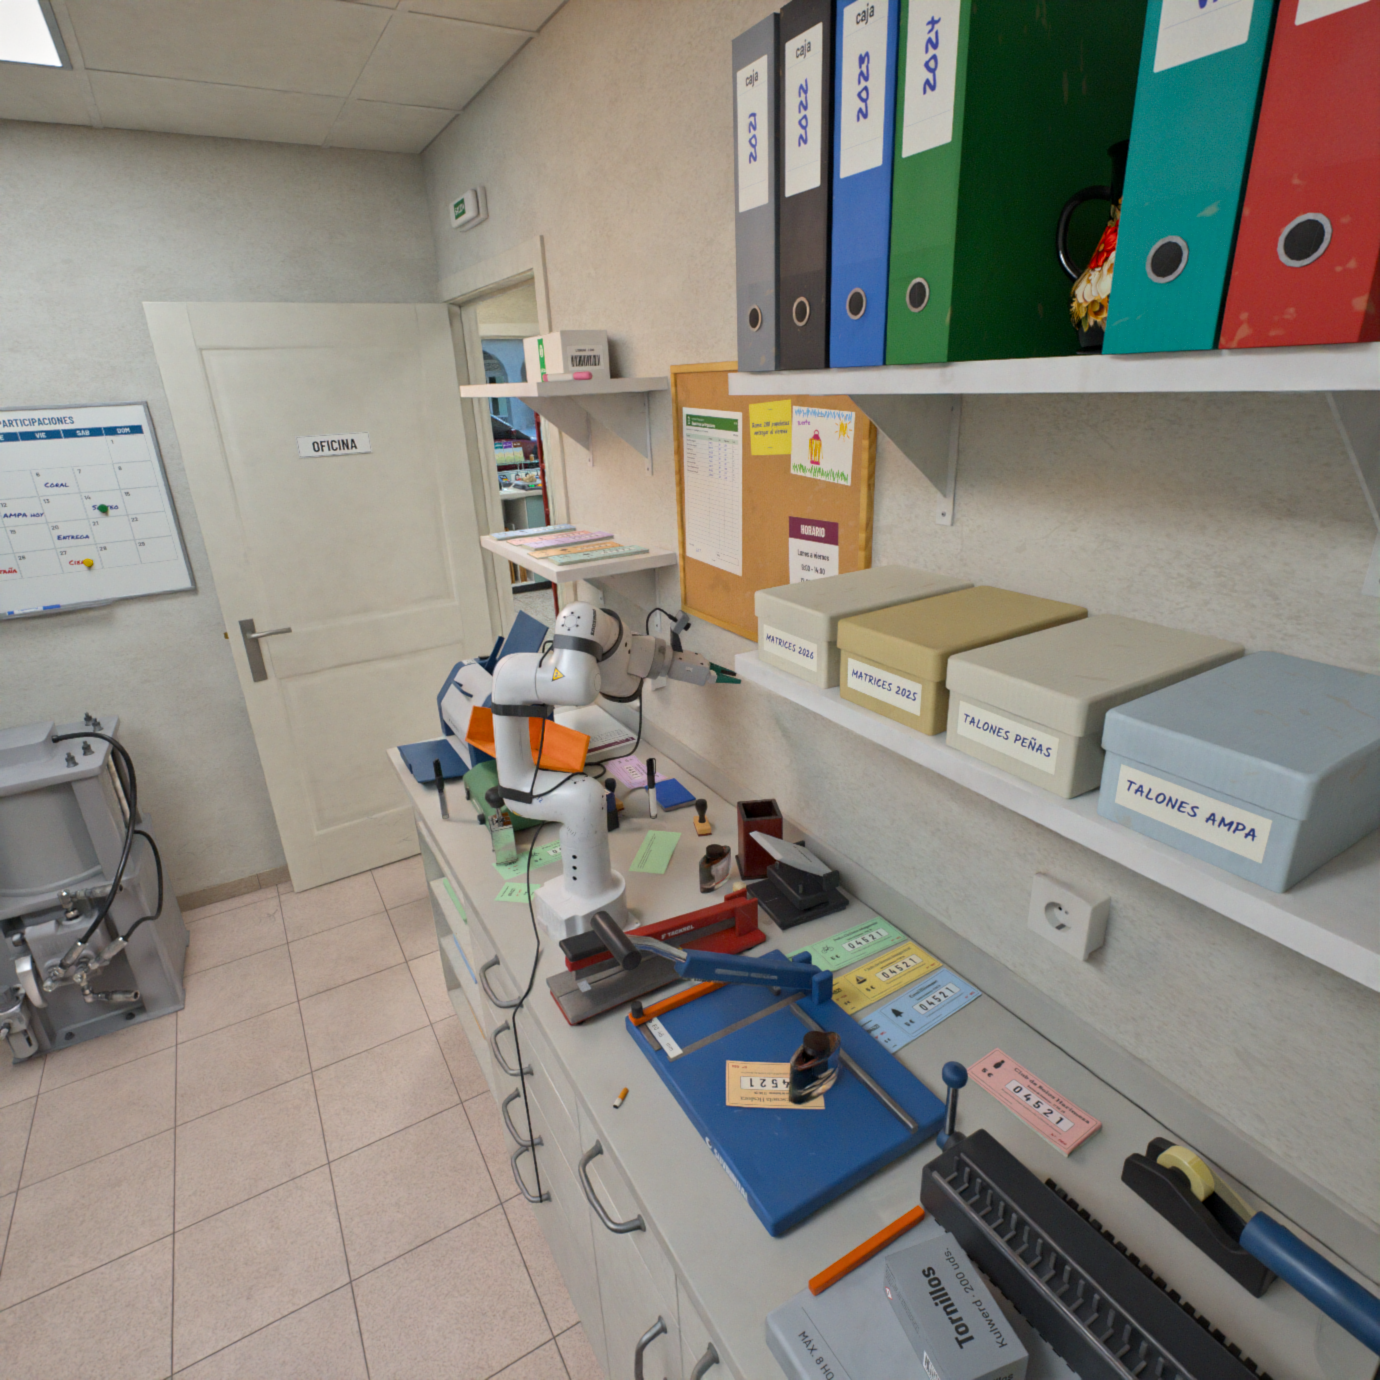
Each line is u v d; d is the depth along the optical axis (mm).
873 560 1239
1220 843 598
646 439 1768
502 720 1276
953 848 1224
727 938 1328
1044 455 949
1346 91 426
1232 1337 775
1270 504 758
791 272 828
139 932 2417
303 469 2694
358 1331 1646
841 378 814
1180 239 510
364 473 2797
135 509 2580
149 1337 1652
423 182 2727
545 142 1890
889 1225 828
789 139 789
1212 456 792
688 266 1496
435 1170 1977
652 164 1525
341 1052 2343
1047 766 716
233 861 3061
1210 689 681
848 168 732
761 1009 1154
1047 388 623
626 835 1675
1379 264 433
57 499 2474
